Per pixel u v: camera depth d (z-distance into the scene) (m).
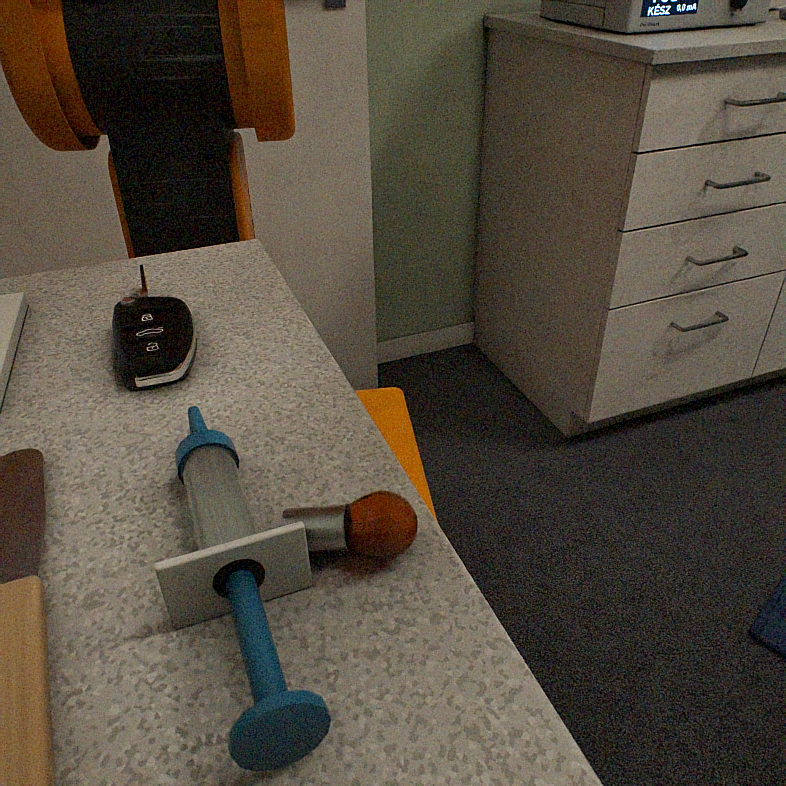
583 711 1.105
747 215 1.427
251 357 0.337
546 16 1.453
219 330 0.359
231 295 0.393
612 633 1.225
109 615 0.211
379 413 1.149
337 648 0.201
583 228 1.432
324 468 0.267
